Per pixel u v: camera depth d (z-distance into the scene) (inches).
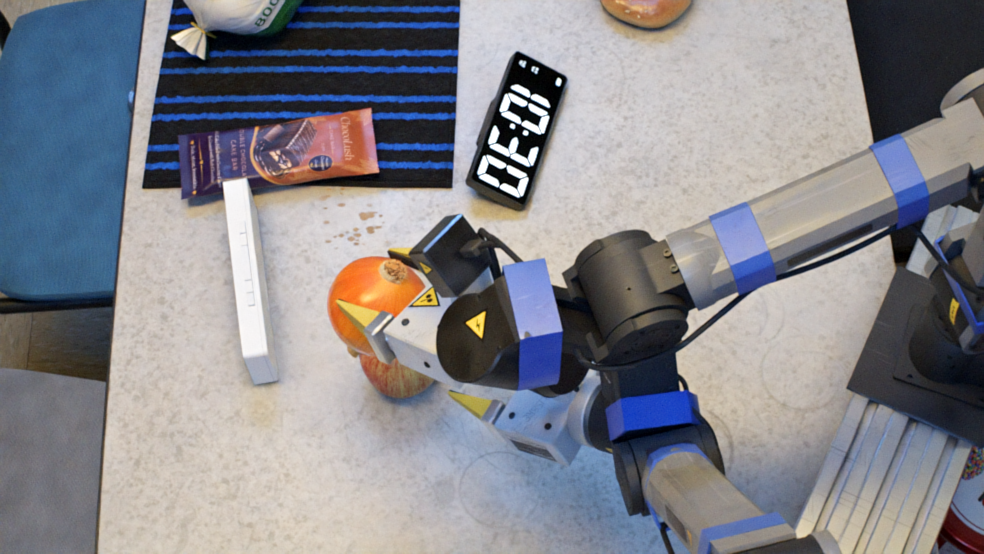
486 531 51.93
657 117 59.61
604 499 52.36
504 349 37.35
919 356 51.40
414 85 60.41
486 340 37.76
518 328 37.09
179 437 53.80
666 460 41.85
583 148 59.02
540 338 37.17
